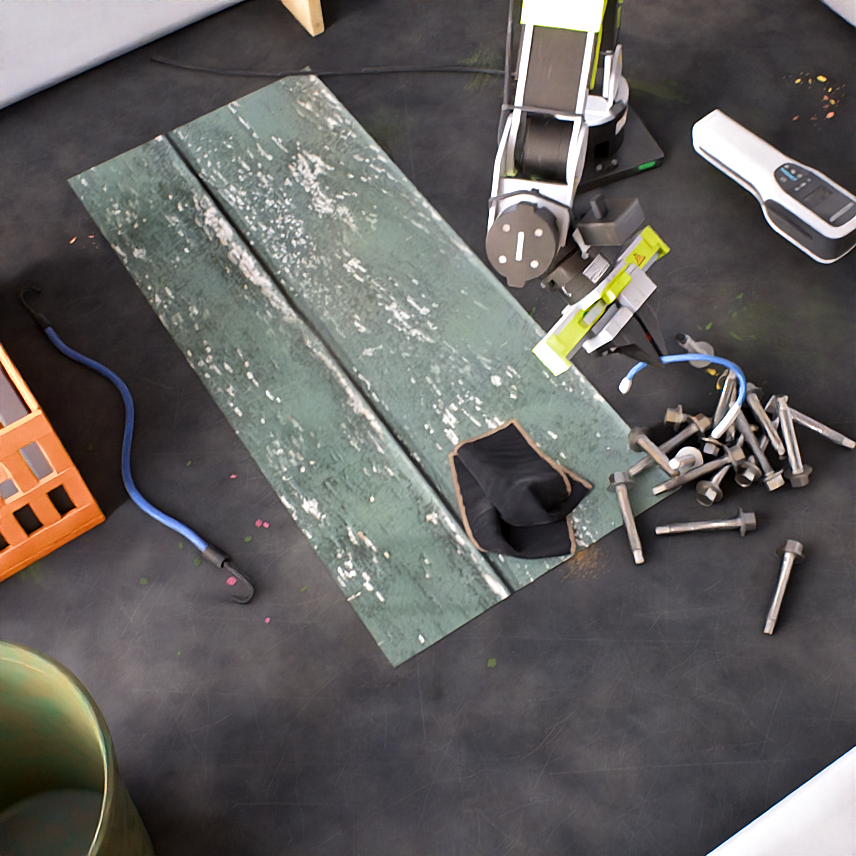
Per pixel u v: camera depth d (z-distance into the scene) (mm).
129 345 1356
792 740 1085
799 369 1295
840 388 1280
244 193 1468
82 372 1339
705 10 1604
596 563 1186
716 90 1524
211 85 1574
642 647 1138
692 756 1082
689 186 1441
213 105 1554
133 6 1548
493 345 1330
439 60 1578
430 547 1203
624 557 1188
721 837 1043
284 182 1474
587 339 1150
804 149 1464
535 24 1086
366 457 1262
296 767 1094
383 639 1153
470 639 1151
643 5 1615
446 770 1086
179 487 1255
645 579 1175
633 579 1175
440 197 1451
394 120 1524
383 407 1294
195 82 1578
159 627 1173
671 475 1181
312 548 1210
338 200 1454
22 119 1557
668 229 1407
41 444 1101
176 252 1423
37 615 1186
